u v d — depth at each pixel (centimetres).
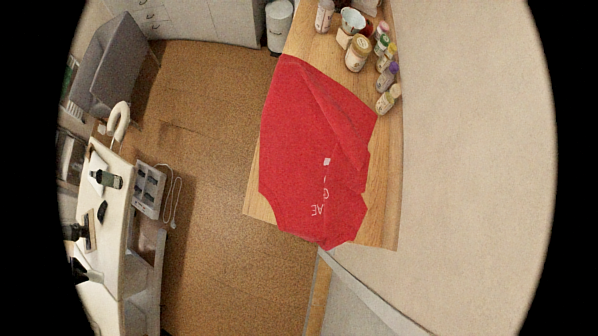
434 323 20.0
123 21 67.0
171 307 92.7
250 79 146.1
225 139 131.4
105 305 35.6
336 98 51.2
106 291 38.5
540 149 7.3
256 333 102.3
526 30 7.5
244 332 100.9
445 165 28.0
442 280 22.0
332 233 41.8
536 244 6.2
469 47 21.6
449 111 28.2
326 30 55.3
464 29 22.4
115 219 50.3
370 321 57.2
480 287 13.6
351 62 51.5
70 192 59.6
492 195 15.6
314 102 49.8
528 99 9.2
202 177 122.0
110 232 47.7
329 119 47.8
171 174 117.4
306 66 52.2
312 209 43.3
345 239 42.9
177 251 105.4
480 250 15.8
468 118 22.6
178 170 119.3
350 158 45.9
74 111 64.2
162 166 117.0
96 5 57.2
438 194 28.8
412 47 44.8
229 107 137.6
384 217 45.9
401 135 46.2
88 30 58.3
